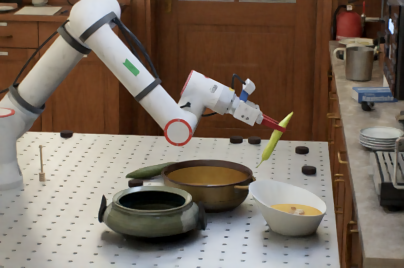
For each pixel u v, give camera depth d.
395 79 2.623
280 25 6.052
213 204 2.685
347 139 3.427
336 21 5.613
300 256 2.429
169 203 2.682
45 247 2.468
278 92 6.158
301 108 6.168
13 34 5.471
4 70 5.530
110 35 2.789
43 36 5.459
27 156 3.227
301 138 6.215
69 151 3.288
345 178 3.808
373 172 2.831
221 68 6.153
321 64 5.790
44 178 2.976
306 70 6.106
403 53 2.598
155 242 2.508
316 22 5.931
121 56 2.787
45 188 2.913
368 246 2.469
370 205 2.766
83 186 2.935
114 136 3.473
